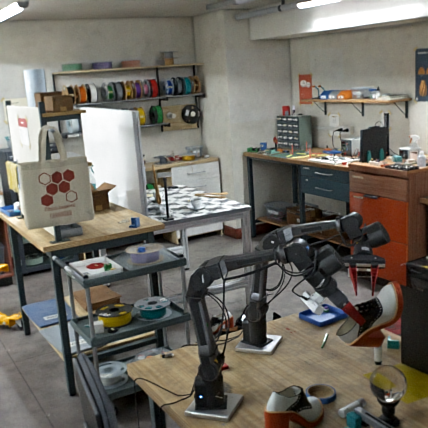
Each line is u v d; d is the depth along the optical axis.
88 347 3.617
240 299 4.866
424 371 1.995
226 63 6.200
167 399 1.960
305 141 6.296
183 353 2.273
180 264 3.293
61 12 5.360
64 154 3.172
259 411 1.855
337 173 5.250
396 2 4.573
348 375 2.030
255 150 6.376
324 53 6.084
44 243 3.355
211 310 4.684
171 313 3.439
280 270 5.487
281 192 6.786
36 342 4.329
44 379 3.783
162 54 6.525
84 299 4.309
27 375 3.850
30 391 3.648
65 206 3.216
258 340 2.258
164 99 6.454
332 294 1.720
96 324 3.229
